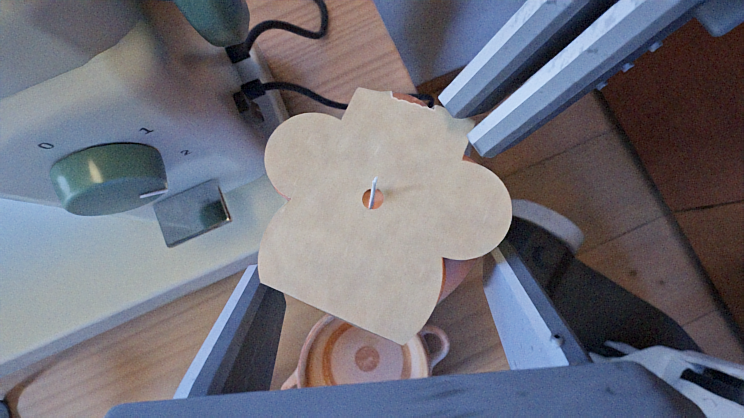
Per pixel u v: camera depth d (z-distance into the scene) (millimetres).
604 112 1132
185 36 169
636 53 83
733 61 711
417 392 63
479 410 59
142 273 264
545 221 887
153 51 129
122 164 147
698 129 835
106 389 323
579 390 60
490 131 99
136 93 129
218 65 212
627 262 1059
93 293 262
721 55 727
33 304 262
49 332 258
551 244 863
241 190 272
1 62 105
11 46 102
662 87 876
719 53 729
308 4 378
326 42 371
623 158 1108
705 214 909
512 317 103
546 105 88
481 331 324
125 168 147
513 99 92
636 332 868
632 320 872
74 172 142
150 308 309
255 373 102
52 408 321
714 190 860
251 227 267
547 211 893
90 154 143
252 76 286
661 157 962
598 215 1083
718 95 764
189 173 204
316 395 64
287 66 368
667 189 987
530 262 857
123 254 266
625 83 972
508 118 95
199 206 221
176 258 265
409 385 64
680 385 450
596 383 61
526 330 92
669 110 884
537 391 61
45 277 265
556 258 821
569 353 79
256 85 252
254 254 274
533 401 59
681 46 794
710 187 866
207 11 123
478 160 1117
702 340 1022
